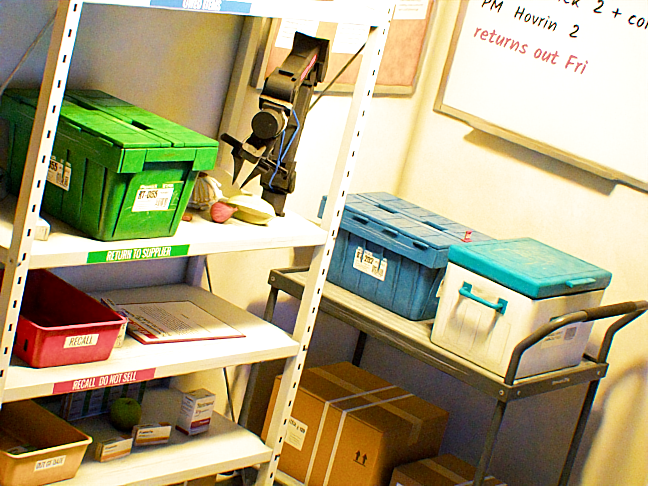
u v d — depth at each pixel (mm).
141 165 3246
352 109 3742
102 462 3633
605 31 4227
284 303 4488
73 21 2967
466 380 3847
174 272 4089
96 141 3238
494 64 4465
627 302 3932
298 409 4310
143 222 3354
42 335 3278
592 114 4264
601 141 4249
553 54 4336
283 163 3787
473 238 4199
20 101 3381
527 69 4394
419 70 4551
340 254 4260
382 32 3690
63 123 3301
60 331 3305
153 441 3800
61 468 3461
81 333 3354
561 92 4325
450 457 4342
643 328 4197
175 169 3355
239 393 4475
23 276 3096
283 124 3525
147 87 3785
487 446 3820
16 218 3067
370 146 4538
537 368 3929
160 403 4064
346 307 4084
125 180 3254
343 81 4318
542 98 4366
